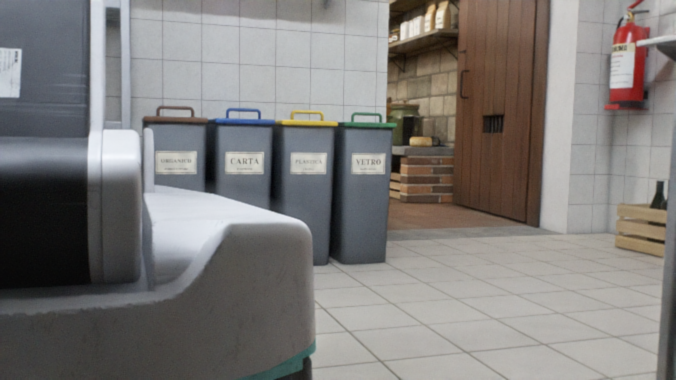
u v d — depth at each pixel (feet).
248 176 6.841
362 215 7.328
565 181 10.102
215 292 1.828
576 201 10.087
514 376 3.987
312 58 8.471
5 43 1.922
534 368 4.133
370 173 7.298
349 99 8.693
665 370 2.395
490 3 12.459
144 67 7.791
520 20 11.296
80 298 1.738
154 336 1.730
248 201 6.873
